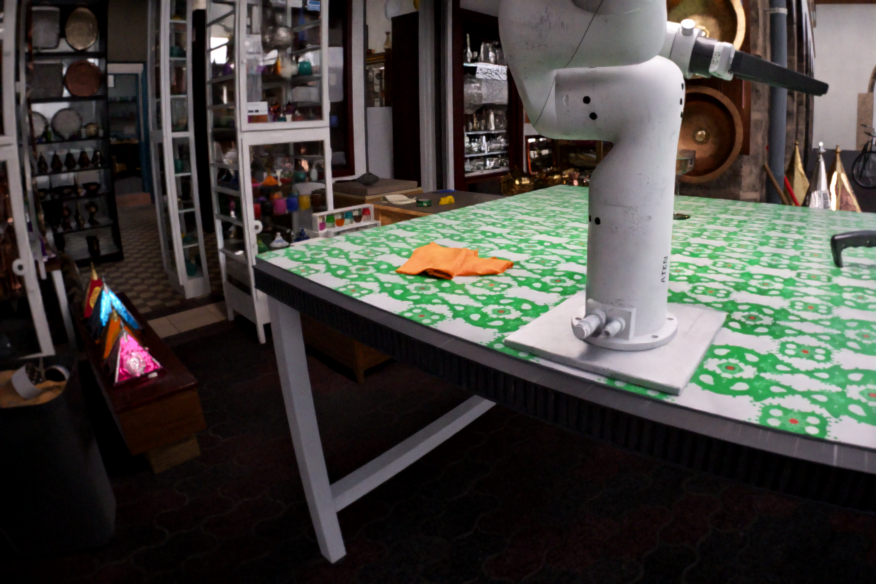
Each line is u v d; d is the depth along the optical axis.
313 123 2.355
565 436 1.565
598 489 1.289
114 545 0.876
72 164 3.074
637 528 1.118
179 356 1.989
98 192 3.299
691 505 1.182
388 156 4.644
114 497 1.015
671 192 0.495
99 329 1.454
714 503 1.177
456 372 0.521
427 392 1.857
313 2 2.274
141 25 5.621
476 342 0.539
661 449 0.382
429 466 1.406
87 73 3.186
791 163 3.829
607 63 0.427
